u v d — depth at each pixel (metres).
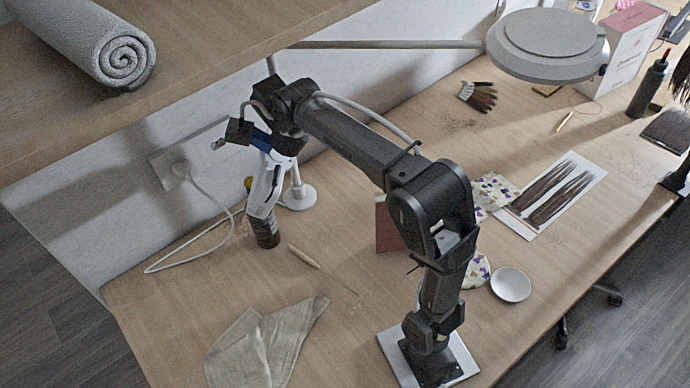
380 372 0.836
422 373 0.814
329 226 1.045
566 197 1.047
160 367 0.869
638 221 0.999
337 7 0.580
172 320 0.927
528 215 1.026
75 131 0.463
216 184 1.028
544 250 0.970
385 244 0.968
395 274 0.958
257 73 0.919
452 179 0.530
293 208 1.073
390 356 0.841
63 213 0.830
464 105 1.267
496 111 1.244
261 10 0.584
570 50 0.681
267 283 0.965
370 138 0.594
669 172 1.068
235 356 0.853
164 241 1.031
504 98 1.274
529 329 0.867
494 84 1.314
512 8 1.371
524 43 0.699
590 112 1.218
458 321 0.734
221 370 0.854
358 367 0.845
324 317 0.909
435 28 1.195
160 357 0.881
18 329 1.926
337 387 0.825
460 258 0.553
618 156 1.117
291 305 0.924
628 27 1.102
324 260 0.990
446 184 0.526
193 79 0.511
